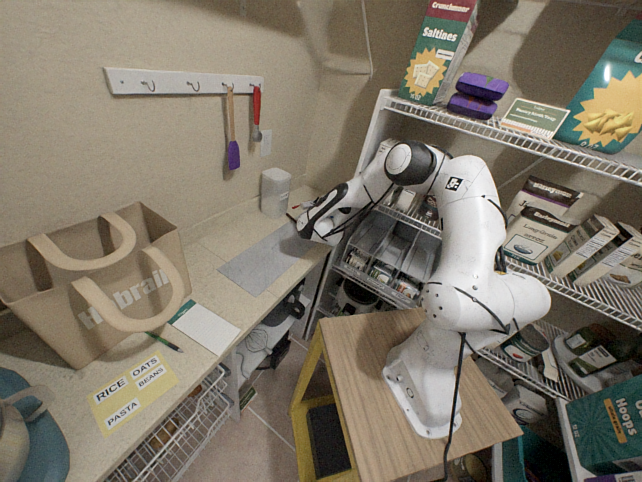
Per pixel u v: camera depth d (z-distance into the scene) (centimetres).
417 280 106.7
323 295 140.3
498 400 65.0
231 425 124.4
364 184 68.1
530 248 72.0
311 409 115.2
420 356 55.8
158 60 59.0
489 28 80.5
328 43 108.2
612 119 56.5
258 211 119.8
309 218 79.1
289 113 109.8
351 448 52.1
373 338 72.5
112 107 55.7
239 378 101.1
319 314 160.4
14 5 39.2
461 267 42.5
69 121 50.8
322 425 111.1
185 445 115.4
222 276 84.6
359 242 108.9
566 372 92.1
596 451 67.8
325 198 75.8
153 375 57.7
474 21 68.2
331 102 119.8
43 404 41.5
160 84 60.2
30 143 47.7
